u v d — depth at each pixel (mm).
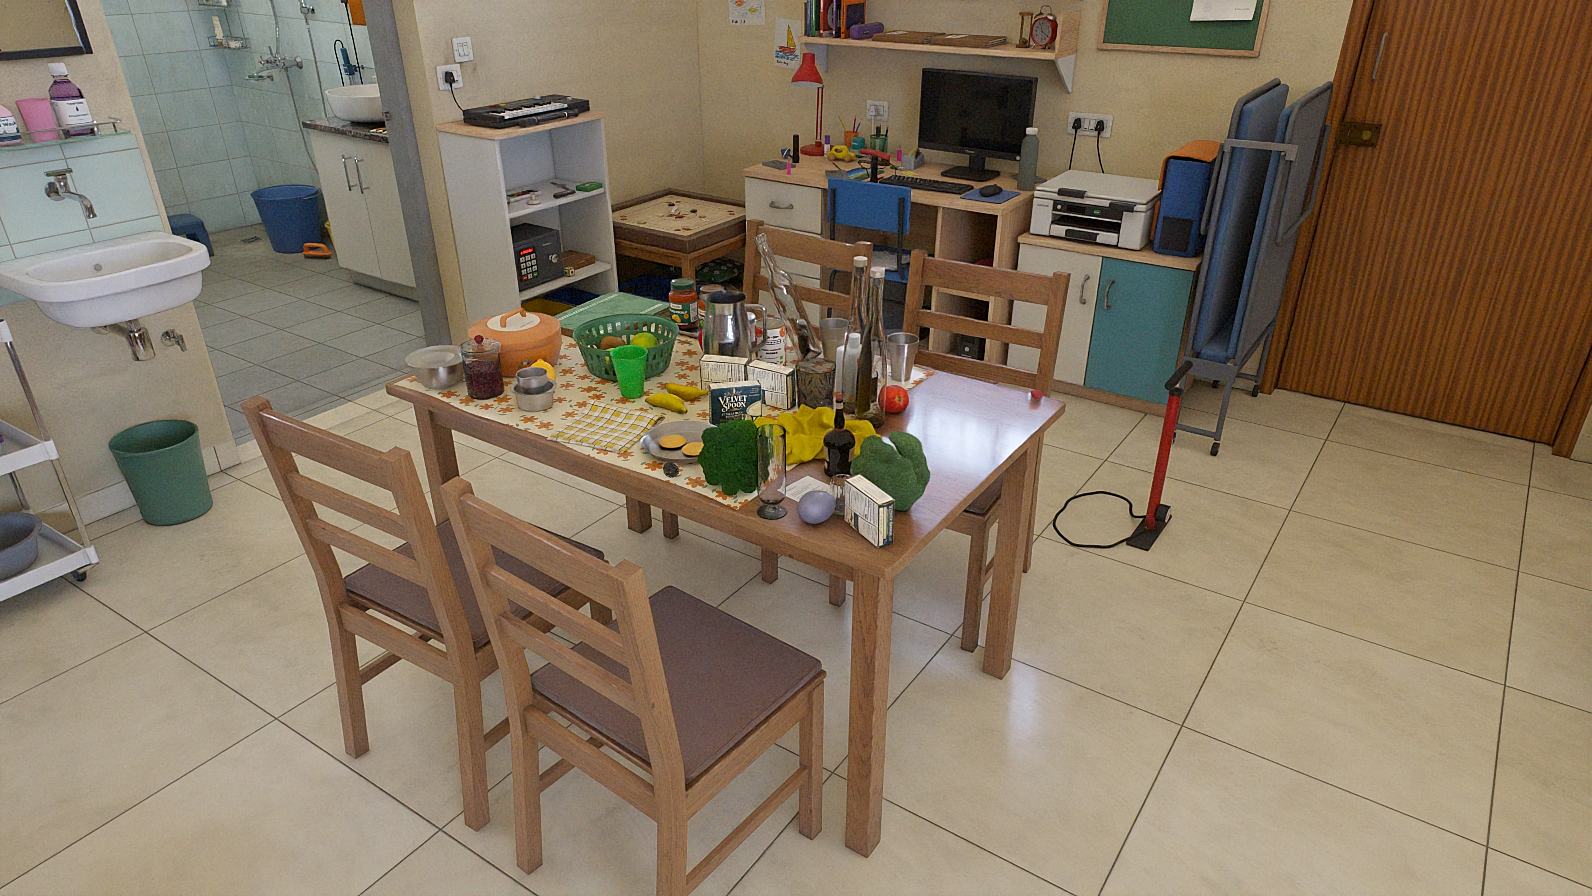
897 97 4511
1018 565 2439
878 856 2105
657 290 4921
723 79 4998
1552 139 3365
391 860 2106
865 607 1822
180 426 3319
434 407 2296
